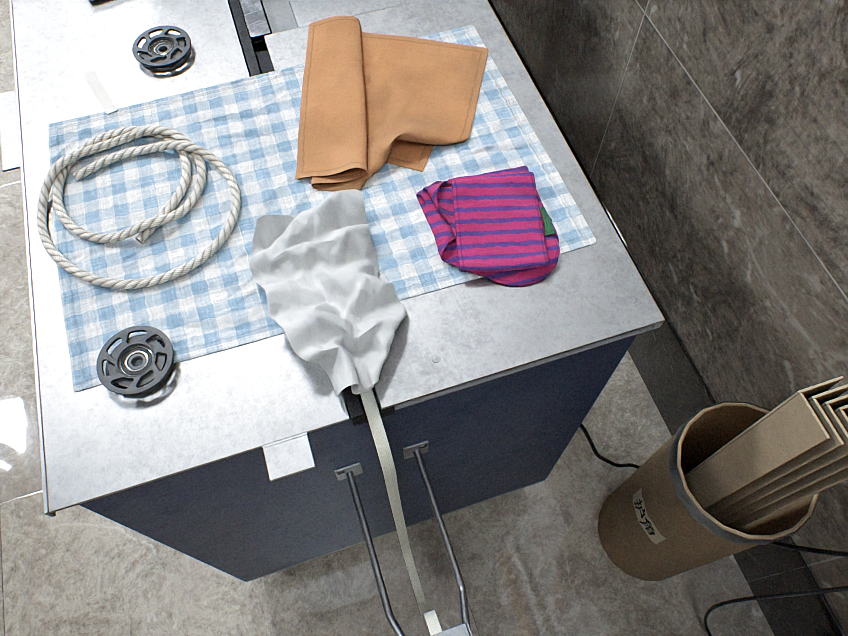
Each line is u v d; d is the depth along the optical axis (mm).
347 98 755
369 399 618
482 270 649
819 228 820
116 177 719
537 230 667
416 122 743
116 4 846
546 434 922
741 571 1241
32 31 824
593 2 1181
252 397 605
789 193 852
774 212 889
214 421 594
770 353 982
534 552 1258
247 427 592
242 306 646
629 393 1403
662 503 934
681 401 1277
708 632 1165
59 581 1236
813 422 639
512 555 1256
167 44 803
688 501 853
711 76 933
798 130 808
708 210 1029
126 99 772
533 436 908
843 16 703
